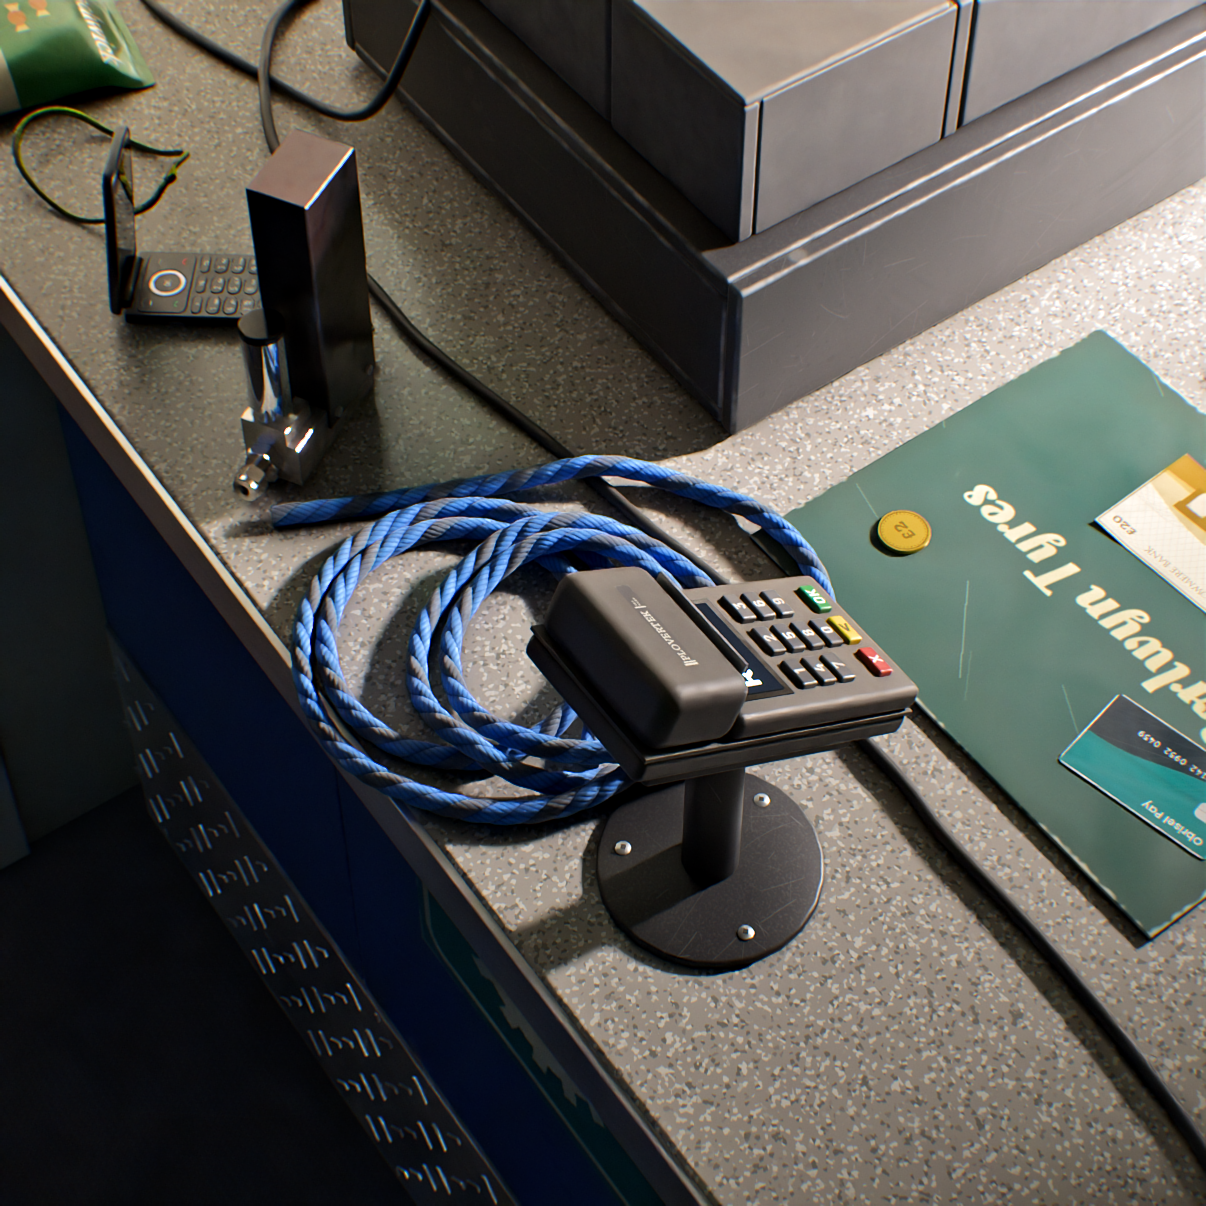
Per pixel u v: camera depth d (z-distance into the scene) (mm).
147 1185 2061
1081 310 1364
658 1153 1032
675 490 1265
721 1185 1019
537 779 1134
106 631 2107
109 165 1280
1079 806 1140
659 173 1274
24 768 2213
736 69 1188
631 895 1105
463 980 1622
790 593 1069
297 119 1466
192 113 1469
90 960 2203
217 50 1499
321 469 1281
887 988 1080
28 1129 2094
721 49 1198
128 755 2295
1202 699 1182
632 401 1315
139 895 2248
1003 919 1104
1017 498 1266
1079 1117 1040
